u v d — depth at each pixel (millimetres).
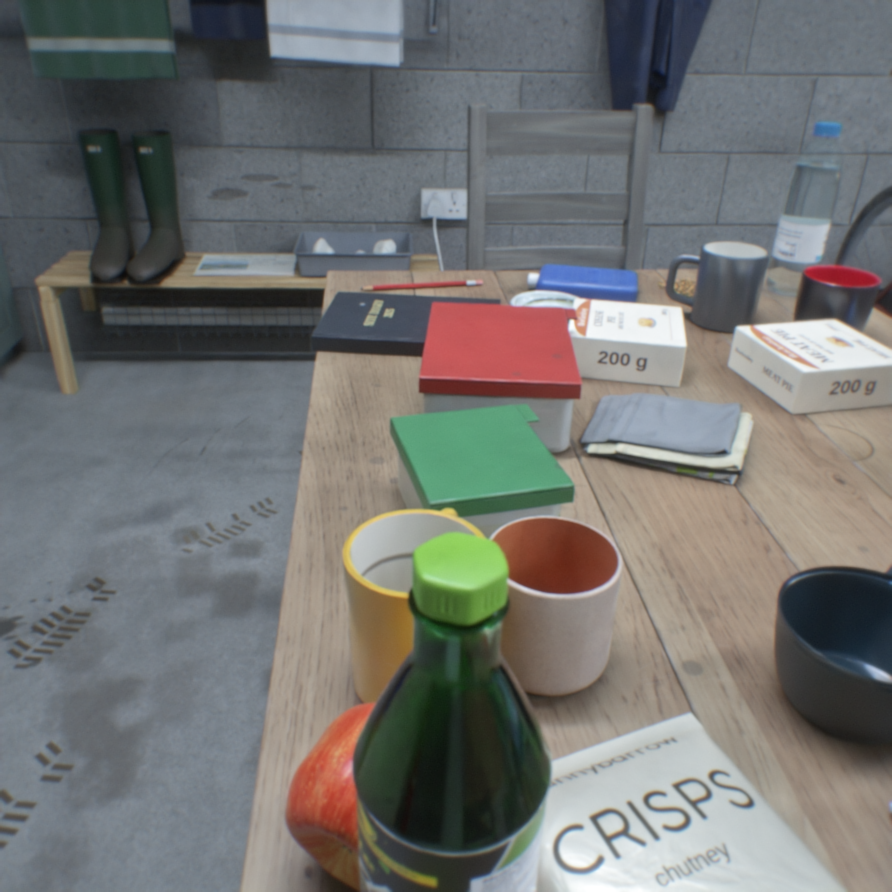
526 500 572
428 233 2660
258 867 389
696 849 358
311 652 515
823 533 643
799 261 1116
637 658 517
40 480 2072
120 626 1608
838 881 391
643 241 2714
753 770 444
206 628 1608
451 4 2349
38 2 2030
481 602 217
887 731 443
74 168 2507
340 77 2423
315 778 355
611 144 1526
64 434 2286
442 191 2560
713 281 1001
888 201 2378
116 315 2635
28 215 2566
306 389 2578
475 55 2416
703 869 350
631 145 1528
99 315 2733
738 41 2440
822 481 712
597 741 459
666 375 874
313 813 347
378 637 437
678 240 2720
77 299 2703
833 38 2452
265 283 2373
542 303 1073
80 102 2420
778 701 488
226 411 2432
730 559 610
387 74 2427
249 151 2509
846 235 2583
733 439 731
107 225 2415
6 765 1321
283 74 2411
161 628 1605
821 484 708
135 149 2318
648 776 394
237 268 2458
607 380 890
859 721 443
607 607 461
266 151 2512
